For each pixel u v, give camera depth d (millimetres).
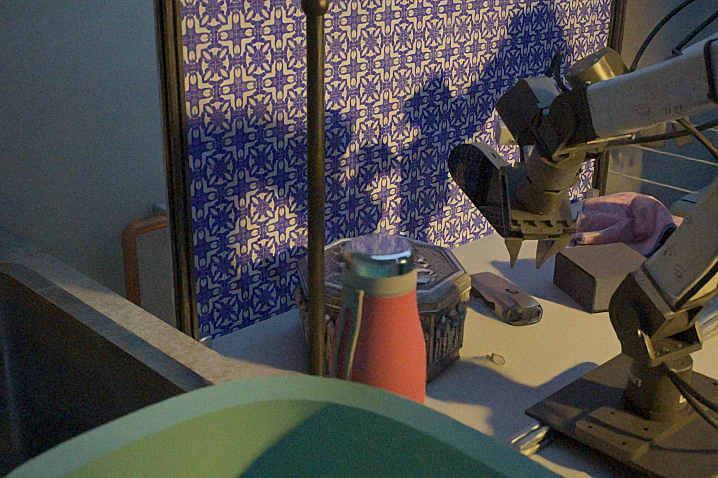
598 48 1649
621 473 939
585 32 1607
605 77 1165
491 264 1447
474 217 1525
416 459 613
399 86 1315
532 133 1059
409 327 661
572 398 1023
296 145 1209
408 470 619
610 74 1169
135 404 978
